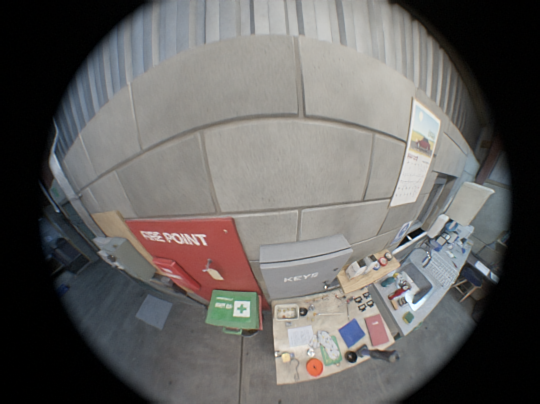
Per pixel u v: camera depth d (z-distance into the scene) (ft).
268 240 1.142
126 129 0.435
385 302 1.554
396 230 1.446
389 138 0.691
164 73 0.324
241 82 0.484
